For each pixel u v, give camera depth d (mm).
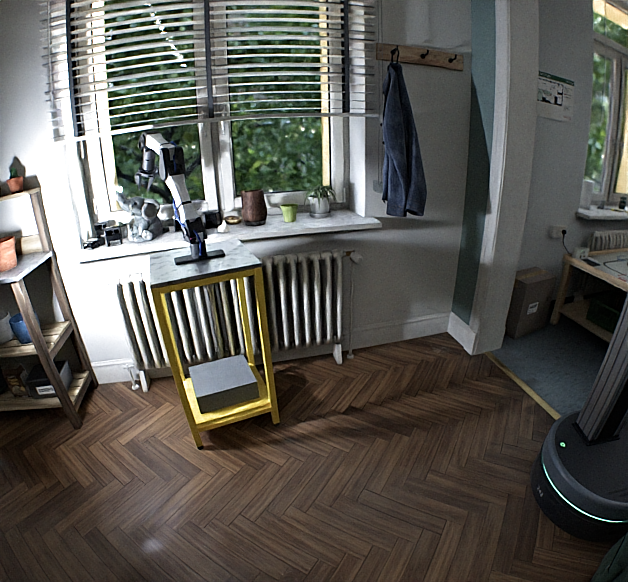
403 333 2259
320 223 1756
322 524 1140
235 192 1874
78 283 1607
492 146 1629
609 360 996
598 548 883
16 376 1428
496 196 1687
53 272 1493
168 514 1145
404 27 1493
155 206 1581
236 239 1566
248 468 1380
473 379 1875
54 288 1525
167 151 1226
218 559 996
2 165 1257
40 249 1448
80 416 1591
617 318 1904
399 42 1523
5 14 960
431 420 1613
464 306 2147
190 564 967
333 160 1927
